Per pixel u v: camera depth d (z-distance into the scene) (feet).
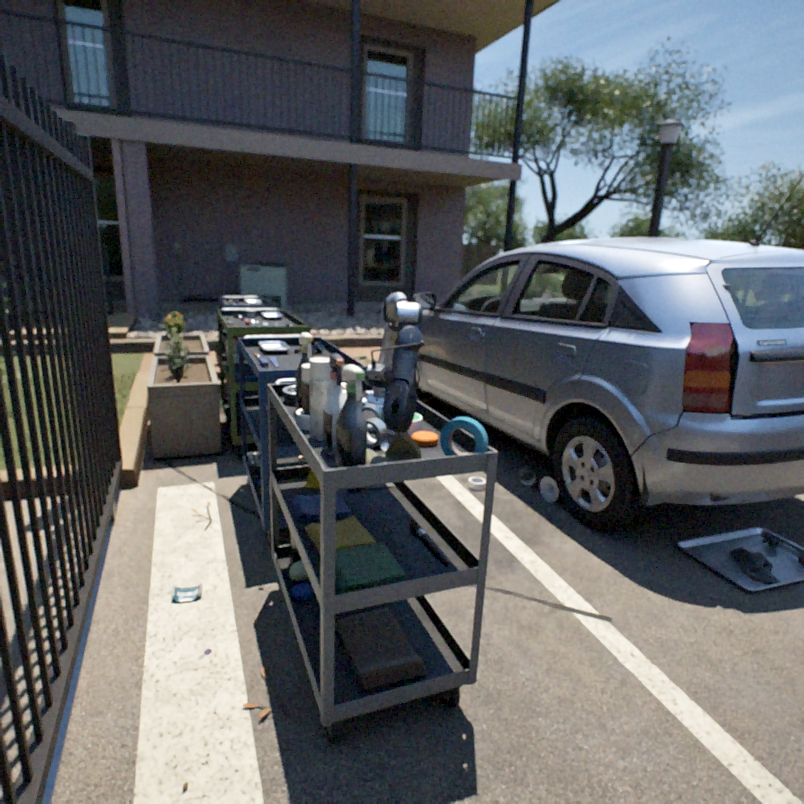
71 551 5.793
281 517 8.364
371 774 4.774
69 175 7.057
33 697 4.216
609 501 8.721
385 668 5.235
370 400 6.472
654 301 8.019
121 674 5.757
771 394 7.539
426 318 14.675
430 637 5.885
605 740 5.213
